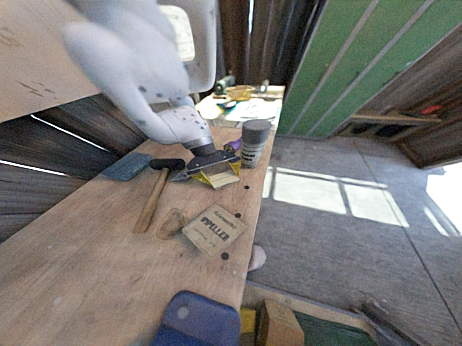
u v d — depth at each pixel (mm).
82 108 359
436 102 1302
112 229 266
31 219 332
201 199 308
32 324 178
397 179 1228
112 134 451
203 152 237
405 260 796
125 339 166
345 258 815
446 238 869
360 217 991
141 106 145
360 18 696
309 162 1441
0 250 247
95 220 282
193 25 178
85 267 222
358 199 1098
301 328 548
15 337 171
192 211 287
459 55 967
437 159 1212
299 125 1543
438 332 603
